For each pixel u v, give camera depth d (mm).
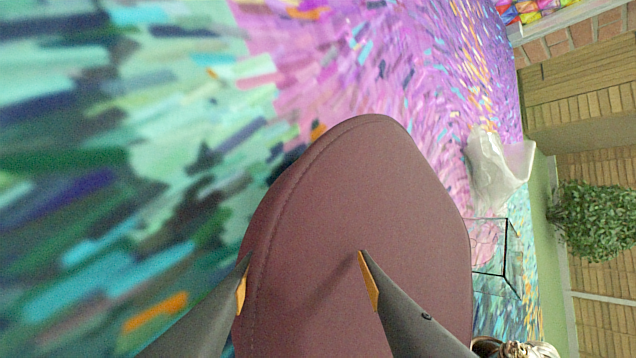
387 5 321
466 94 490
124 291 122
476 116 518
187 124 149
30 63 109
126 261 124
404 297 98
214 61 164
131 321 123
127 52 133
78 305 112
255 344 112
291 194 127
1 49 104
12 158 103
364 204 156
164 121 141
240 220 164
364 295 147
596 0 700
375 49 292
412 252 186
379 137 175
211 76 161
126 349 121
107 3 130
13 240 101
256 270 112
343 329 133
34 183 107
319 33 232
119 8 133
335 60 243
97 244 118
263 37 191
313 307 122
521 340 569
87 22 124
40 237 106
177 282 137
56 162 112
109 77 127
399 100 317
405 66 336
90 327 113
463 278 241
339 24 253
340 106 241
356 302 142
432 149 365
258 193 175
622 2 677
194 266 144
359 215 151
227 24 172
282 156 191
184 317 86
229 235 159
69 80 117
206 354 74
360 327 142
